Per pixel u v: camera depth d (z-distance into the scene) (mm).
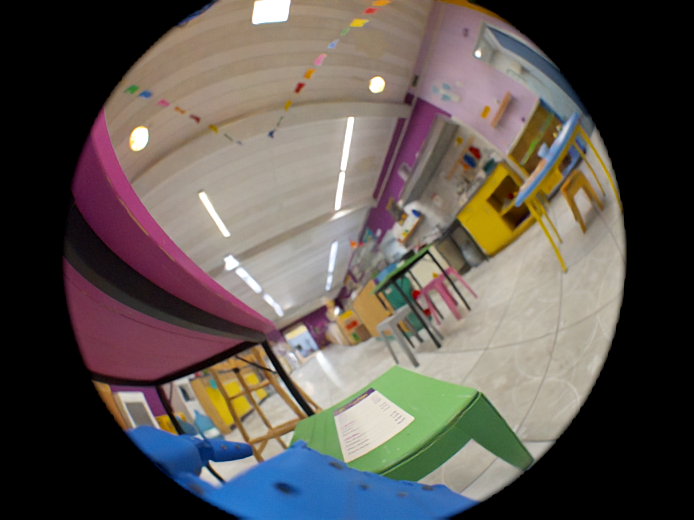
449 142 2268
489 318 903
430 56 1371
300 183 3112
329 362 4167
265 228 3507
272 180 2672
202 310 192
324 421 254
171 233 1961
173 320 120
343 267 9001
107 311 50
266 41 758
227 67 819
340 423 220
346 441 155
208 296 184
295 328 12679
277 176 2668
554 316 325
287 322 12217
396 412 178
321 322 13415
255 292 5499
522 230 1482
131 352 109
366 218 5705
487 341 707
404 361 1390
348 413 249
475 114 1583
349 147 3007
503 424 77
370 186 4523
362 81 1851
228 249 3235
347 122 2459
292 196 3264
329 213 4437
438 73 1546
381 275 1496
